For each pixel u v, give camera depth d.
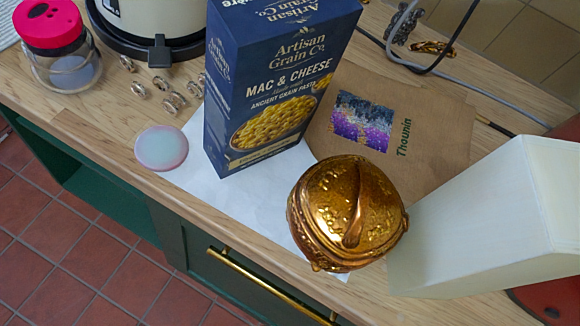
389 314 0.384
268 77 0.281
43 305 1.099
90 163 0.793
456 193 0.304
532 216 0.227
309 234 0.326
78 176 1.125
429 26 0.603
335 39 0.287
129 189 0.784
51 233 1.193
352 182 0.339
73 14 0.367
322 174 0.343
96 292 1.143
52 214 1.220
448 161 0.487
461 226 0.292
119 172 0.414
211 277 0.936
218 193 0.407
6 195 1.219
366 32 0.562
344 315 0.402
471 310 0.402
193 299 1.186
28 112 0.415
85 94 0.431
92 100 0.429
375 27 0.580
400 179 0.459
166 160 0.406
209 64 0.293
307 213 0.328
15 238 1.168
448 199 0.314
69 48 0.371
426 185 0.463
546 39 0.533
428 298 0.395
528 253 0.226
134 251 1.218
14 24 0.349
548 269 0.249
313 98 0.358
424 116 0.513
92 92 0.434
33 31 0.349
